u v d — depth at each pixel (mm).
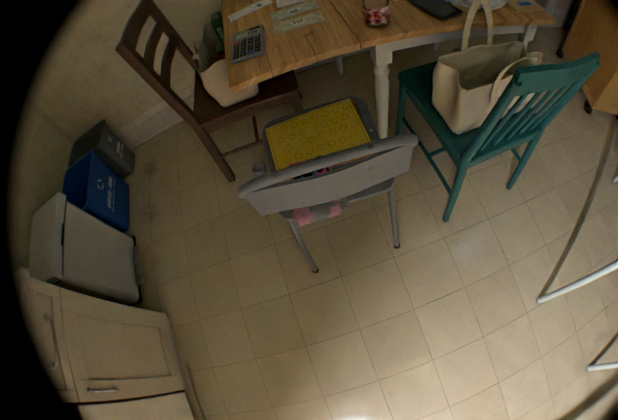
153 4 810
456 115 847
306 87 1669
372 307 1212
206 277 1326
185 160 1586
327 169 917
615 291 1057
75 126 1285
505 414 960
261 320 1234
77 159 1349
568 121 1432
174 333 1238
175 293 1311
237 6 901
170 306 1289
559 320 1074
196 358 1188
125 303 1245
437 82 865
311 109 1030
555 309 1096
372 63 1692
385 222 1336
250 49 752
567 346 1021
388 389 1080
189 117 1014
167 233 1432
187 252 1381
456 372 1071
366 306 1216
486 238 1259
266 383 1130
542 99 656
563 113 1455
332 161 564
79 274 897
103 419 514
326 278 1275
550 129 1422
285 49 752
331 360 1149
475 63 876
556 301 1109
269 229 1379
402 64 1669
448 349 1112
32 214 906
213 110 1091
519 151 1392
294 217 887
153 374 895
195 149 1604
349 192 704
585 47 1281
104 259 1110
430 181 1382
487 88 766
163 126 1677
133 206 1525
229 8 905
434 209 1333
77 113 1222
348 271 1276
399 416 1030
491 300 1161
